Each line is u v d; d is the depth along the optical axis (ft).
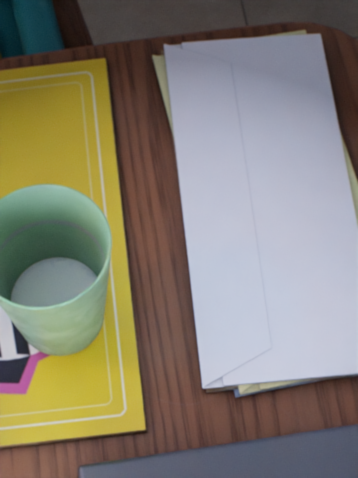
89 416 2.011
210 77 2.217
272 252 2.089
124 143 2.209
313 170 2.147
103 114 2.216
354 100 2.235
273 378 2.008
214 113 2.189
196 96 2.202
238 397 2.033
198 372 2.050
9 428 2.006
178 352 2.063
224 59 2.234
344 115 2.224
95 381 2.032
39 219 1.897
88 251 1.954
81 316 1.846
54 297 1.992
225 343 2.029
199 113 2.189
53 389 2.029
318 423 2.015
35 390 2.028
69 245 1.972
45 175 2.172
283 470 1.913
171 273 2.115
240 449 1.926
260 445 1.928
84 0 5.307
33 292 1.996
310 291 2.063
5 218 1.847
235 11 5.270
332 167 2.149
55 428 2.005
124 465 1.921
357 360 2.018
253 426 2.015
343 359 2.019
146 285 2.107
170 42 2.289
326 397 2.030
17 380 2.035
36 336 1.917
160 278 2.112
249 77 2.219
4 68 2.275
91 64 2.257
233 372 2.013
